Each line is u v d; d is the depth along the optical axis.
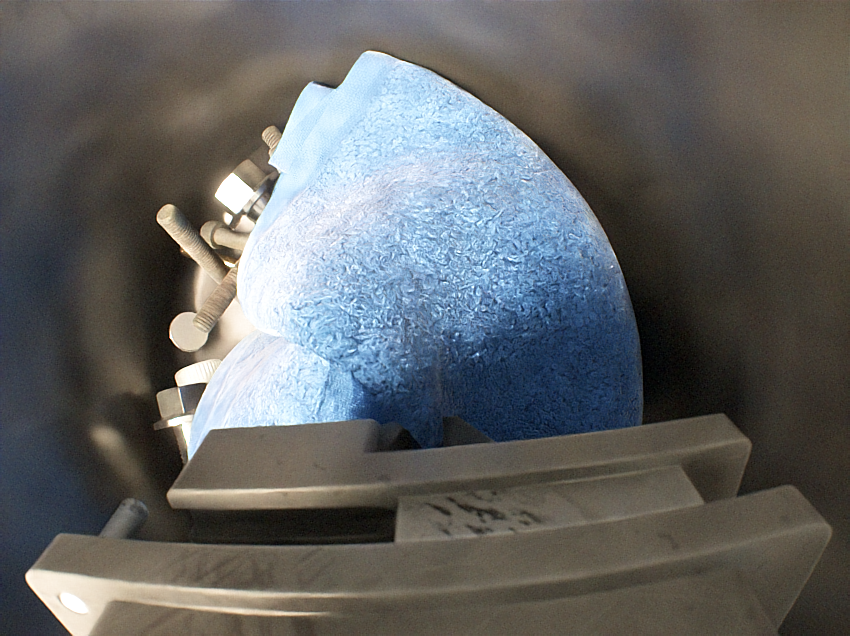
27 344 0.130
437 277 0.120
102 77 0.108
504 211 0.131
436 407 0.107
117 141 0.133
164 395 0.174
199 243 0.150
